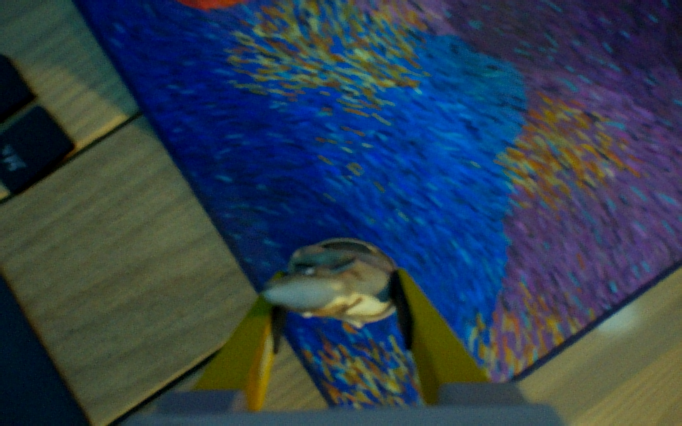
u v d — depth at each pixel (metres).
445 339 0.097
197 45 0.185
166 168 0.182
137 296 0.176
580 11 0.186
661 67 0.183
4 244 0.179
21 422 0.169
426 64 0.184
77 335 0.174
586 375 0.172
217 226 0.177
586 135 0.180
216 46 0.185
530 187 0.178
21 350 0.171
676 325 0.174
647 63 0.184
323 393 0.169
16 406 0.169
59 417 0.169
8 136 0.179
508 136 0.180
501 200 0.177
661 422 0.455
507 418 0.056
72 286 0.177
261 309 0.112
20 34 0.189
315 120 0.181
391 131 0.181
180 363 0.173
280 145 0.180
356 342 0.171
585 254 0.175
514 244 0.175
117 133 0.184
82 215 0.180
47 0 0.191
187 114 0.182
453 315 0.172
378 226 0.176
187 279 0.177
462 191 0.178
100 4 0.187
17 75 0.182
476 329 0.172
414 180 0.178
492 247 0.175
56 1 0.190
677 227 0.176
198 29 0.186
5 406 0.169
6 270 0.177
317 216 0.177
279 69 0.184
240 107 0.182
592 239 0.175
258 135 0.181
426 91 0.183
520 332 0.171
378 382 0.169
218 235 0.179
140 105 0.182
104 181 0.181
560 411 0.171
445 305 0.173
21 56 0.188
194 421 0.056
